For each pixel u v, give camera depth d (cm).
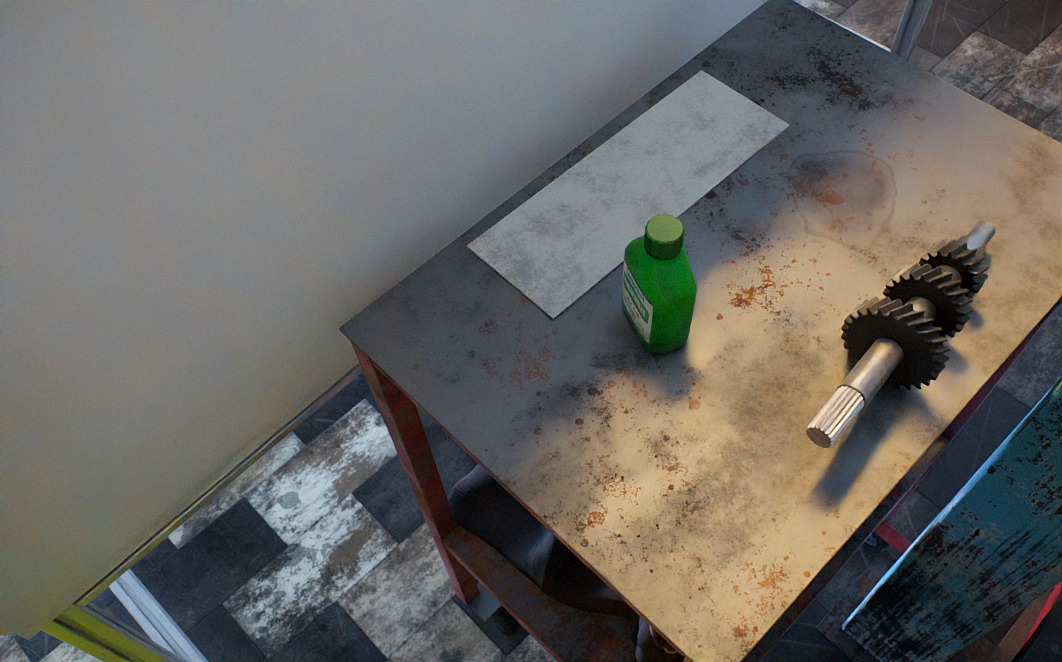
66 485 80.5
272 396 95.7
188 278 76.8
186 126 67.6
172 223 72.0
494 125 96.8
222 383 88.3
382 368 82.7
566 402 80.0
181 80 65.0
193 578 170.8
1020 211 88.9
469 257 88.9
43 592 86.7
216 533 175.3
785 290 85.2
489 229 90.2
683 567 71.8
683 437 77.7
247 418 94.7
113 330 74.0
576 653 119.0
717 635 68.9
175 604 168.3
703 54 102.5
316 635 164.2
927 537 120.4
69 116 60.2
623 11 102.5
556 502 75.1
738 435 77.6
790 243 88.1
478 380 81.6
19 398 70.9
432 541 172.6
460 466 180.5
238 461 99.1
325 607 166.8
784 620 120.1
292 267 85.9
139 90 62.9
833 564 123.7
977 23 241.4
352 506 177.0
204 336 82.5
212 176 72.2
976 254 81.9
